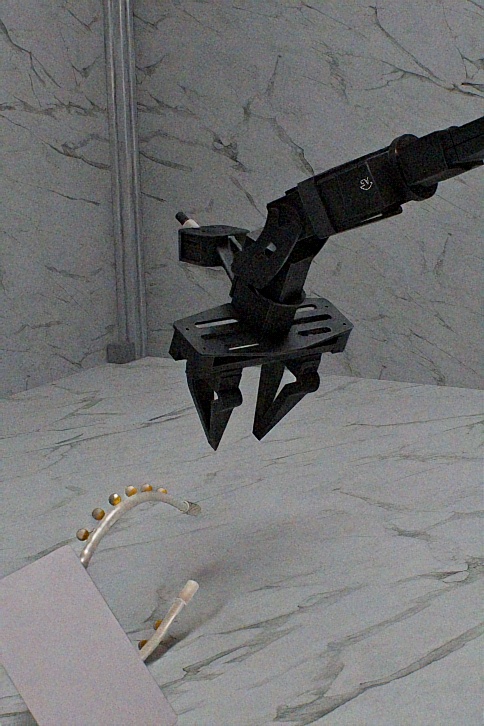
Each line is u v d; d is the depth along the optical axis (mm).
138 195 1831
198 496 1254
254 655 906
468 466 1322
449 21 1557
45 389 1704
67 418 1556
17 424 1535
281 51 1680
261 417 1068
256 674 878
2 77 1609
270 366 1057
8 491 1285
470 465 1325
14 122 1636
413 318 1661
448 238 1614
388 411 1544
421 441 1415
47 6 1671
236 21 1704
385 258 1664
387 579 1035
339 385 1678
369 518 1177
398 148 856
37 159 1681
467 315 1622
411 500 1223
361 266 1683
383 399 1601
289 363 1036
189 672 883
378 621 956
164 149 1801
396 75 1606
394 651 906
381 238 1661
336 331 1022
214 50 1730
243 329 994
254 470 1330
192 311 1832
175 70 1767
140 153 1823
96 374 1782
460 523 1157
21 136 1650
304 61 1666
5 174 1630
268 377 1059
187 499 1246
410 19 1582
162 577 1053
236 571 1061
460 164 846
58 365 1755
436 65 1577
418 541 1116
